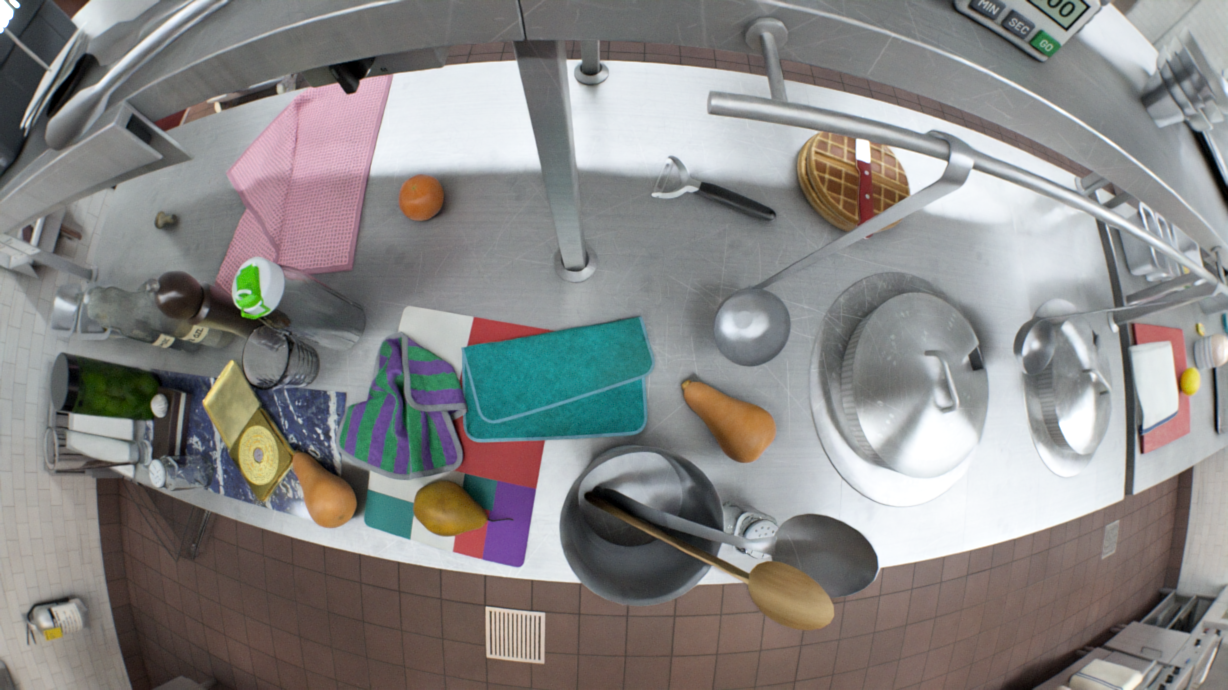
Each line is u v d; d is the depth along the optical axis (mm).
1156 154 155
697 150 594
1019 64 152
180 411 489
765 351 492
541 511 504
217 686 1145
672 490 508
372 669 1236
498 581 1323
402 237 564
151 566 1237
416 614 1289
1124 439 521
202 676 1146
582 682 1258
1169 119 145
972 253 579
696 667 1273
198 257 559
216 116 616
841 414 527
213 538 1295
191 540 1284
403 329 540
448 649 1268
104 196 1159
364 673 1230
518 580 1325
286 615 1256
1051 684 995
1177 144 167
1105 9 208
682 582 345
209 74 158
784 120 153
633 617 1308
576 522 436
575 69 613
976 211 594
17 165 145
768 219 565
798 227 576
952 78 161
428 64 245
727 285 558
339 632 1258
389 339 532
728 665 1274
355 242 560
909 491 509
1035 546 1330
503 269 557
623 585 364
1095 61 168
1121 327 583
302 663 1219
